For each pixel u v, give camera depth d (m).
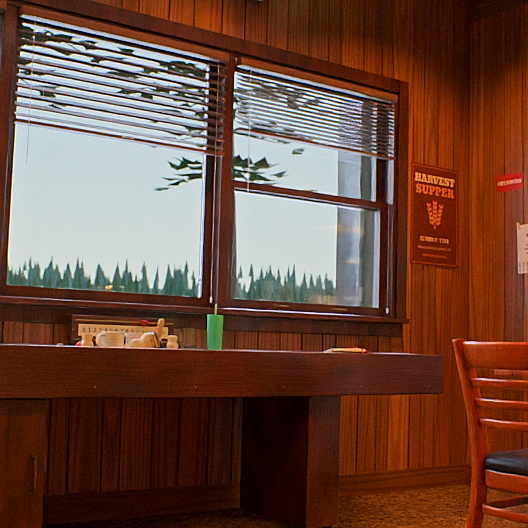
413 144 5.243
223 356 3.531
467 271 5.442
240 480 4.246
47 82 3.917
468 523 2.934
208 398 4.346
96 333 3.914
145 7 4.262
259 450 4.137
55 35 9.990
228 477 4.378
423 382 4.150
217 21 4.496
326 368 3.824
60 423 3.898
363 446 4.886
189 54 4.372
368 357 3.964
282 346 4.611
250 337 4.500
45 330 3.885
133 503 4.068
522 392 5.044
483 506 2.896
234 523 3.999
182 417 4.251
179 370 3.413
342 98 4.941
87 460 3.960
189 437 4.266
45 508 3.826
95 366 3.216
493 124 5.366
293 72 4.695
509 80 5.285
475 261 5.407
